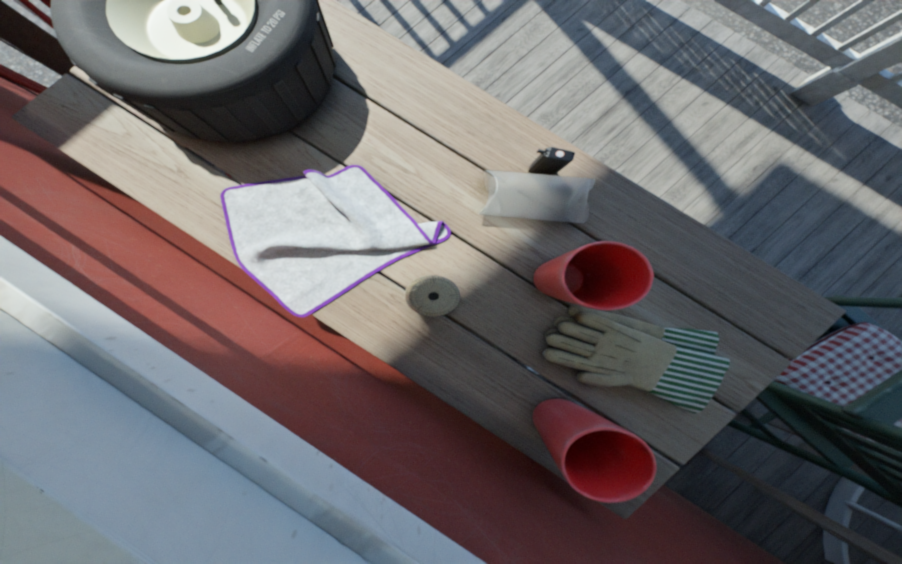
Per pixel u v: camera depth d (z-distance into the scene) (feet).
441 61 3.787
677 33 3.796
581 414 0.957
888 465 1.638
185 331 0.704
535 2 3.829
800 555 3.411
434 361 1.171
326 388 0.879
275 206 1.203
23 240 0.665
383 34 1.254
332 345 1.253
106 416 0.438
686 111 3.734
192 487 0.418
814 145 3.701
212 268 1.256
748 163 3.690
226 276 1.265
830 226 3.639
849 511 3.273
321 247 1.136
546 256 1.194
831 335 2.159
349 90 1.240
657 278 1.214
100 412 0.438
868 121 3.716
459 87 1.238
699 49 3.782
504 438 1.152
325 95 1.181
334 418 0.772
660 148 3.707
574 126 3.728
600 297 1.003
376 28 1.255
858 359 2.082
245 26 1.003
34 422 0.378
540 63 3.780
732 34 3.806
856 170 3.680
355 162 1.221
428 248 1.198
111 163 1.225
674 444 1.148
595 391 1.162
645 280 0.886
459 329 1.178
